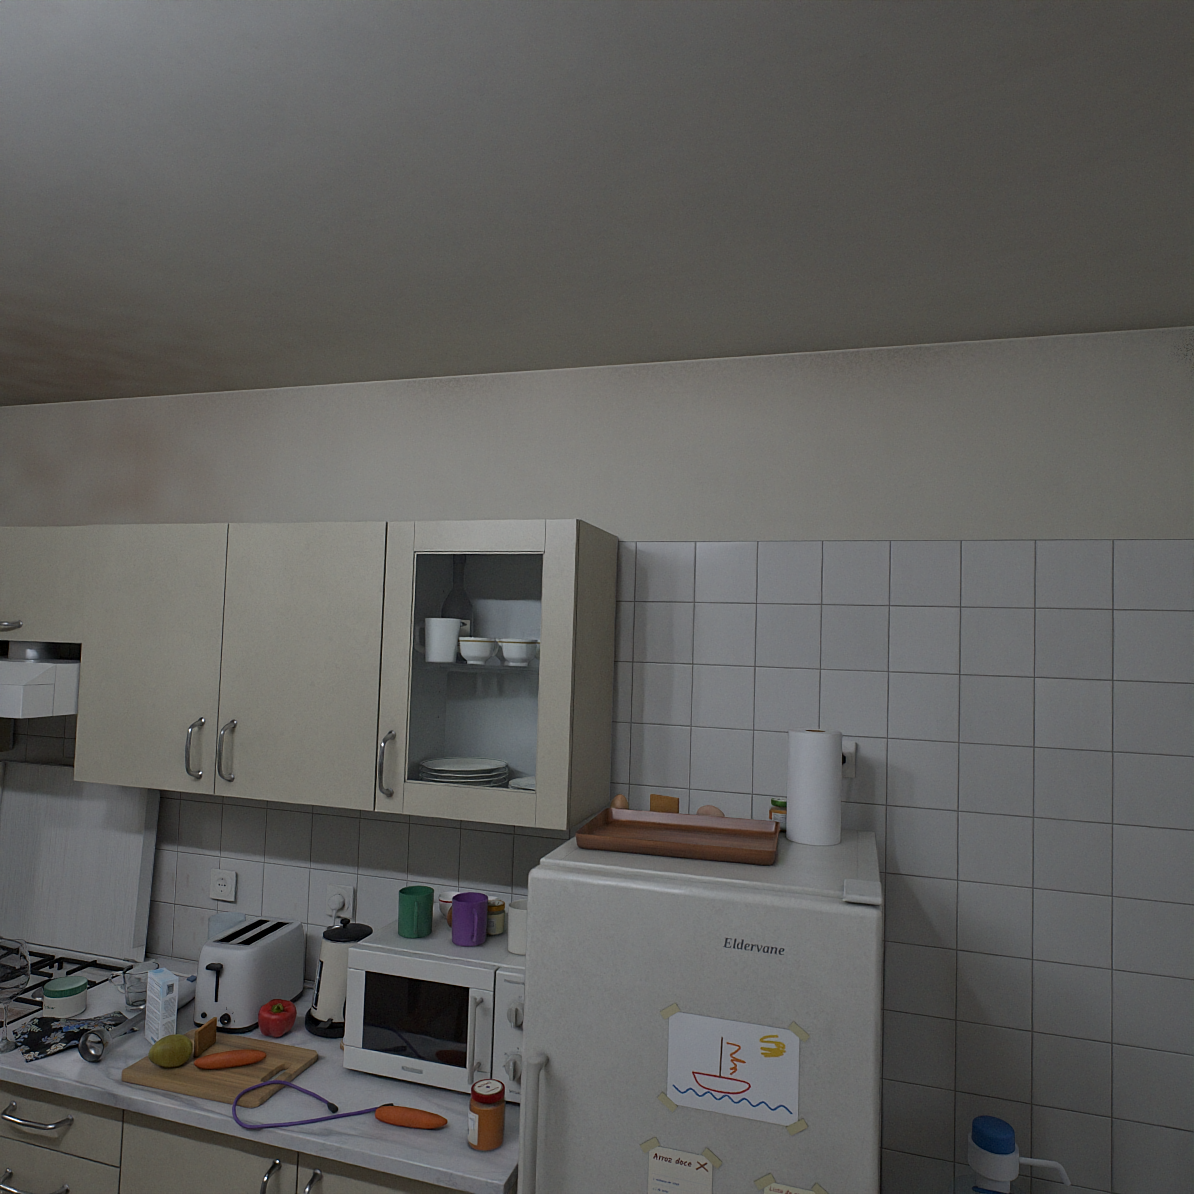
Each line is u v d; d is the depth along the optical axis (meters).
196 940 2.407
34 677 2.044
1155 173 1.218
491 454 2.223
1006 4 0.910
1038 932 1.792
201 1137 1.695
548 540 1.807
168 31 0.991
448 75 1.053
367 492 2.325
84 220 1.460
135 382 2.421
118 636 2.129
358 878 2.268
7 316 1.930
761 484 2.014
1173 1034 1.712
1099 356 1.819
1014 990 1.799
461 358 2.123
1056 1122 1.763
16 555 2.269
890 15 0.931
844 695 1.933
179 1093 1.716
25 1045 1.882
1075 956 1.770
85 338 2.062
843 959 1.316
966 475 1.883
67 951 2.450
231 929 2.132
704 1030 1.370
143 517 2.545
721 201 1.332
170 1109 1.673
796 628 1.972
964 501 1.881
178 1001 2.075
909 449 1.921
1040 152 1.176
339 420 2.364
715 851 1.546
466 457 2.244
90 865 2.460
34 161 1.279
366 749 1.907
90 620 2.158
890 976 1.872
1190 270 1.518
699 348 1.998
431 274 1.635
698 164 1.231
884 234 1.422
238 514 2.445
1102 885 1.763
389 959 1.794
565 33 0.974
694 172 1.253
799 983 1.333
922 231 1.407
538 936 1.461
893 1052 1.861
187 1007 2.109
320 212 1.407
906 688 1.895
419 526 1.899
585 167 1.248
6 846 2.558
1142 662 1.764
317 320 1.895
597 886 1.436
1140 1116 1.721
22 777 2.569
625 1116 1.401
